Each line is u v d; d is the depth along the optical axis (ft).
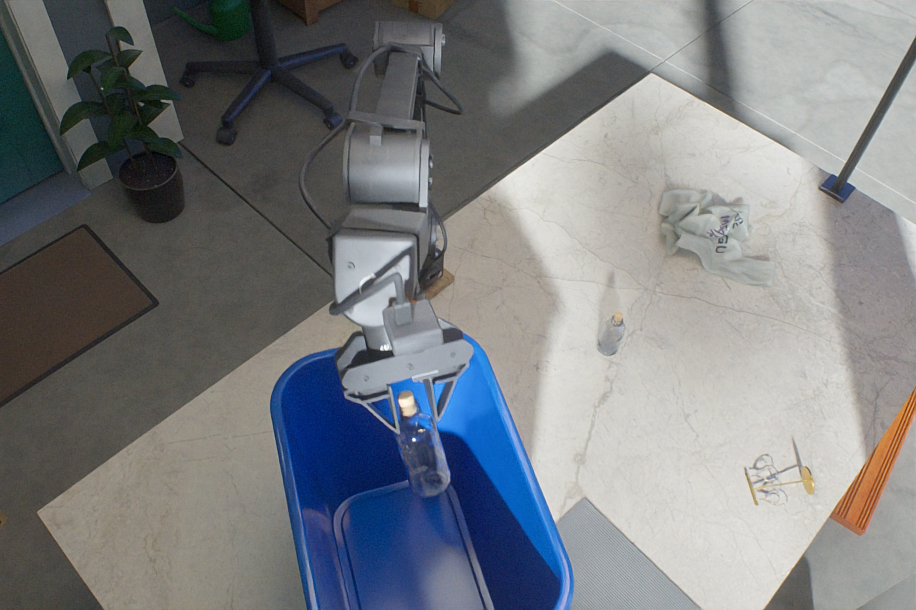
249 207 8.261
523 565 2.933
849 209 5.286
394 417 2.150
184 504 3.831
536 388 4.315
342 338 4.478
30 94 7.632
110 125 6.987
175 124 8.639
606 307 4.686
